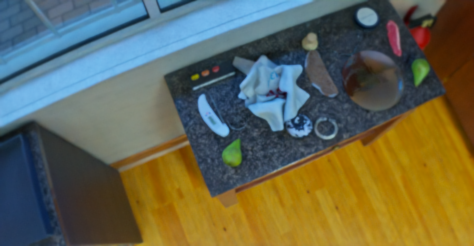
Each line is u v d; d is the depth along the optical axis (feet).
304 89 4.006
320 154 5.636
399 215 6.038
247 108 3.959
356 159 6.379
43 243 3.253
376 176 6.270
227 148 3.678
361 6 4.197
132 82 3.984
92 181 4.836
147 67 3.830
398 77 3.992
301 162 5.609
